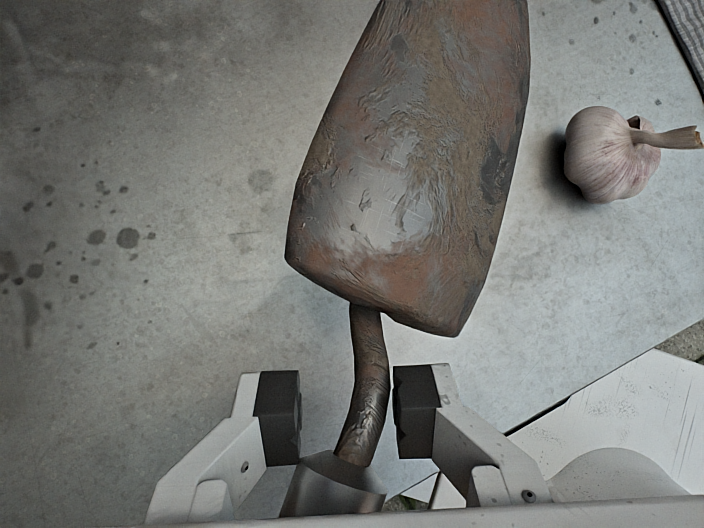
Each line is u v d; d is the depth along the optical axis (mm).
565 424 458
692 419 472
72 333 273
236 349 281
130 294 277
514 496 93
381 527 80
